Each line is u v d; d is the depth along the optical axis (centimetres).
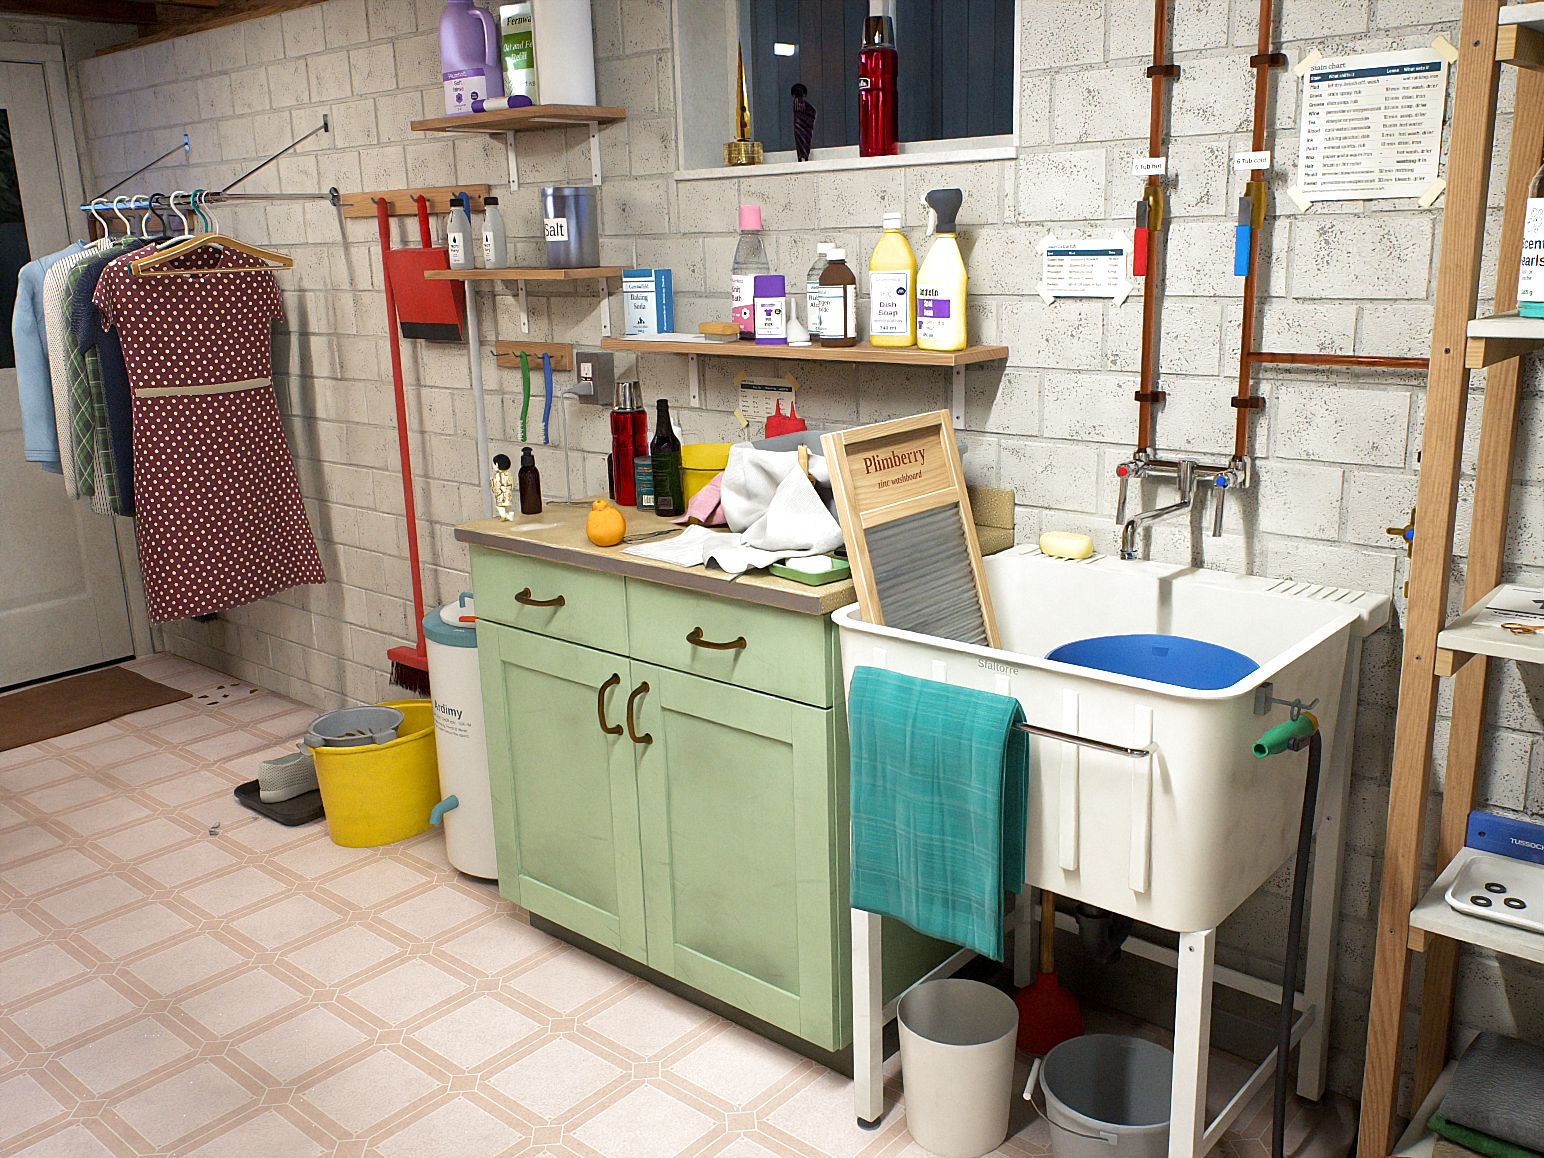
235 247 344.3
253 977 267.8
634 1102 225.6
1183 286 210.4
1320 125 191.9
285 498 380.2
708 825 231.3
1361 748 207.3
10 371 434.8
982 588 220.0
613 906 254.0
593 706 245.2
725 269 272.1
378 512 375.5
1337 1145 210.0
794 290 261.3
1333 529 203.2
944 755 177.0
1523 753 192.1
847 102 695.7
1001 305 232.8
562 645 246.2
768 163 277.9
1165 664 197.7
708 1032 244.7
